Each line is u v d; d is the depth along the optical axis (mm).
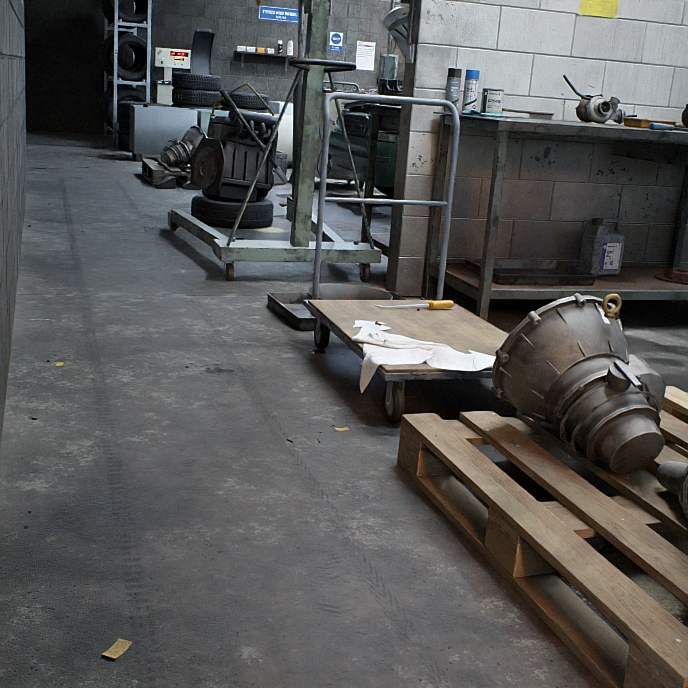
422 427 2470
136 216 6578
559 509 2091
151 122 10327
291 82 14747
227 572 1960
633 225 4973
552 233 4843
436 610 1877
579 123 4267
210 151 6315
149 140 10372
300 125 4631
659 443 2210
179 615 1792
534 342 2333
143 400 2939
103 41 13409
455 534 2206
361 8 14756
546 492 2482
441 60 4420
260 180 6535
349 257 4839
